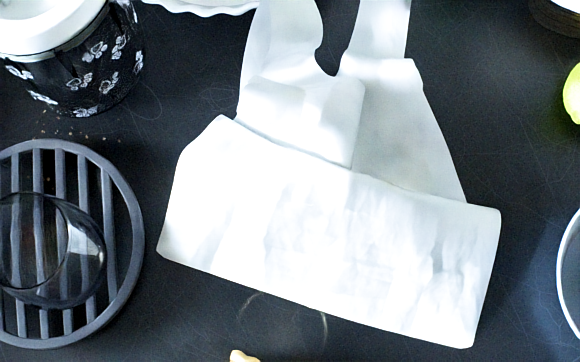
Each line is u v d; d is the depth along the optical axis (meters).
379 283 0.604
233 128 0.629
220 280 0.621
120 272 0.622
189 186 0.609
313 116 0.583
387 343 0.609
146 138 0.652
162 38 0.676
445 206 0.601
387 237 0.592
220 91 0.663
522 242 0.630
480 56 0.674
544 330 0.611
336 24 0.680
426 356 0.606
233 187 0.594
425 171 0.644
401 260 0.598
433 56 0.673
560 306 0.616
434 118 0.630
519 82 0.668
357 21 0.679
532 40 0.679
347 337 0.610
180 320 0.612
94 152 0.630
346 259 0.599
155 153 0.649
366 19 0.679
